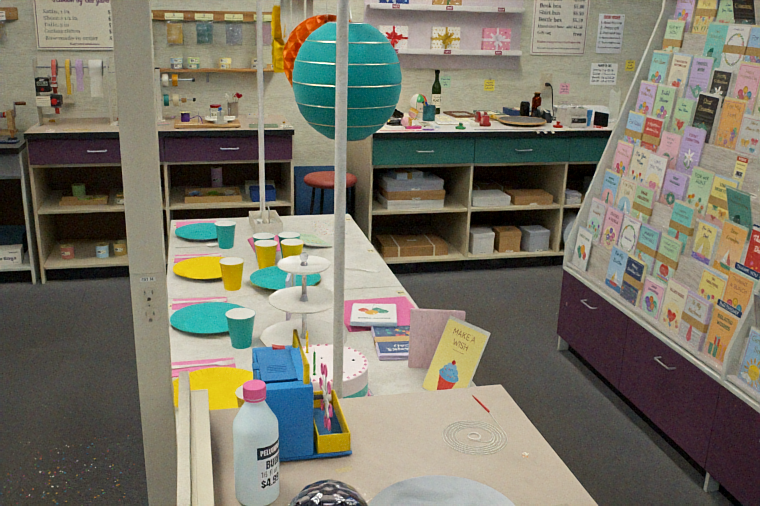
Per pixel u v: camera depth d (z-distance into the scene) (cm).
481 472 127.1
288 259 209.5
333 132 151.8
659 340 296.0
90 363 357.6
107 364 357.2
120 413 315.7
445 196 508.8
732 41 299.1
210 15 472.5
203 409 131.2
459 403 148.9
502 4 518.1
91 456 285.5
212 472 124.9
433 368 187.4
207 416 129.0
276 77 500.5
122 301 431.1
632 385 316.3
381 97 147.9
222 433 136.2
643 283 314.2
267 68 491.0
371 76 145.3
